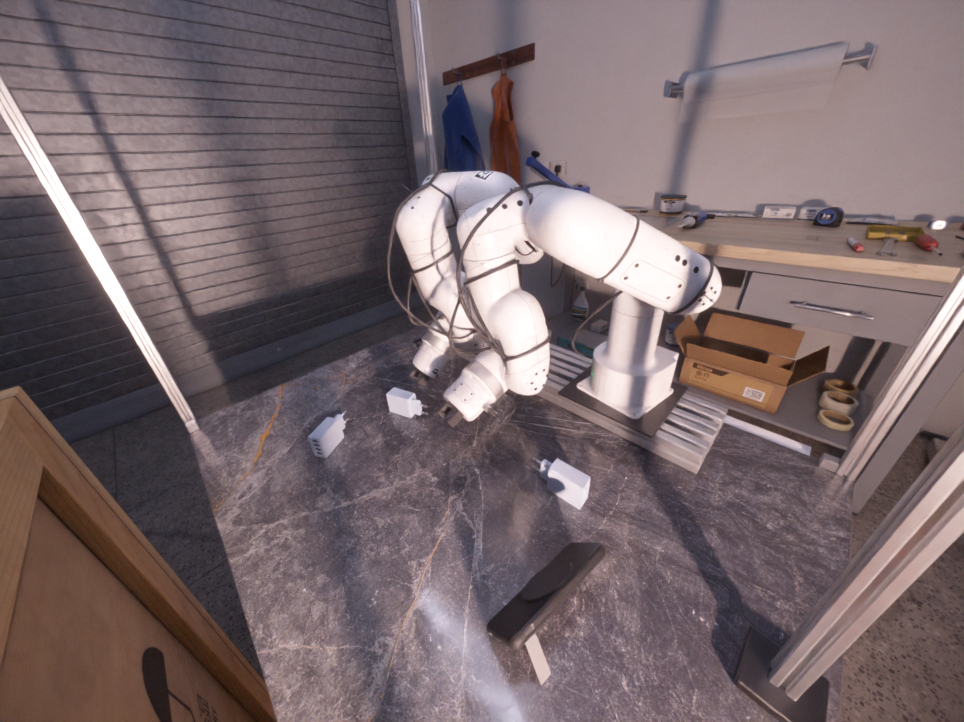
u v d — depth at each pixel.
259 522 0.508
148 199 1.701
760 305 1.175
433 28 2.500
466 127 2.476
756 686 0.317
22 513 0.295
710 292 0.431
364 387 0.801
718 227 1.390
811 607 0.377
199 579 1.133
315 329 2.495
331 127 2.184
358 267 2.594
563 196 0.380
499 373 0.544
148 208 1.710
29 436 0.362
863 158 1.331
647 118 1.776
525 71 2.137
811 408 1.420
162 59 1.601
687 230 1.376
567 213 0.368
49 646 0.287
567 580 0.360
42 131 1.427
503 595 0.404
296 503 0.533
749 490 0.507
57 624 0.307
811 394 1.497
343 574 0.436
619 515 0.484
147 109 1.613
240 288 2.090
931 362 0.415
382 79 2.318
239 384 2.168
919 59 1.172
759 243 1.139
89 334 1.695
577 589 0.405
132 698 0.355
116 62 1.510
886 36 1.200
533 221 0.412
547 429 0.643
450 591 0.411
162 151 1.688
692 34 1.543
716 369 1.493
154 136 1.654
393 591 0.415
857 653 0.879
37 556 0.324
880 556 0.224
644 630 0.368
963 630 0.908
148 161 1.664
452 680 0.341
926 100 1.191
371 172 2.451
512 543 0.458
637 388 0.586
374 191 2.508
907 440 1.031
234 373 2.201
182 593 0.561
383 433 0.660
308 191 2.198
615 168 1.972
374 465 0.591
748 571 0.412
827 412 1.370
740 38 1.444
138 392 1.890
